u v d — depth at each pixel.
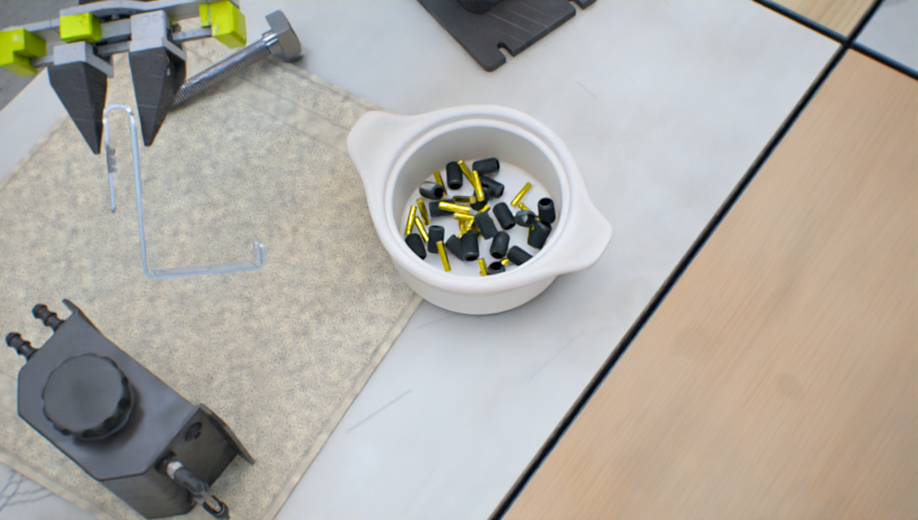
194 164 1.059
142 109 0.787
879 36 1.045
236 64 1.077
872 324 0.926
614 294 0.961
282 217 1.024
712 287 0.955
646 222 0.988
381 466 0.918
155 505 0.878
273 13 1.075
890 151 0.993
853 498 0.868
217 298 0.995
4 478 0.947
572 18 1.090
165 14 0.796
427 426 0.928
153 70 0.782
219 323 0.984
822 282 0.946
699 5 1.081
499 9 1.092
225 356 0.970
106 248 1.029
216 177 1.050
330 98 1.075
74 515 0.927
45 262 1.030
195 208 1.038
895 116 1.007
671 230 0.982
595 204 1.000
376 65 1.090
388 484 0.911
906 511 0.859
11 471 0.949
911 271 0.942
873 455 0.880
